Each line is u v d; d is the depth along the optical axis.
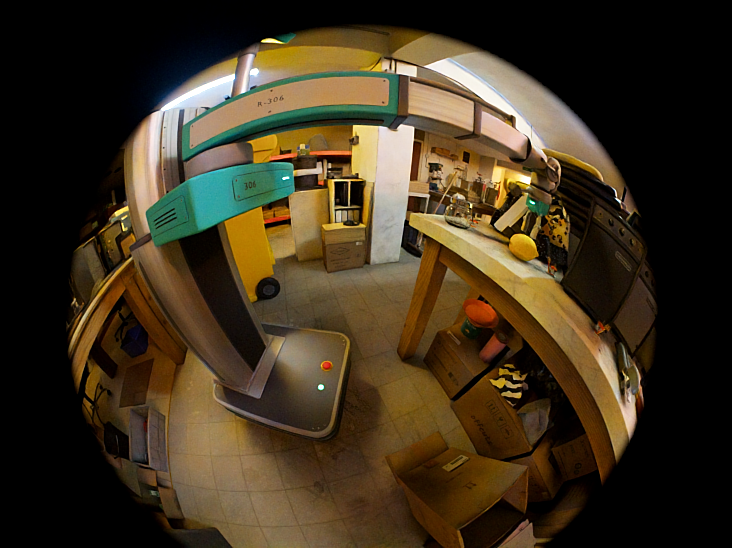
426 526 0.313
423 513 0.329
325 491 0.531
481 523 0.225
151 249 0.189
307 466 0.614
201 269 0.350
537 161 0.149
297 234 1.696
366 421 0.801
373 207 1.461
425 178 3.777
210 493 0.364
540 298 0.248
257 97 0.094
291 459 0.628
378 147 1.061
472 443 0.674
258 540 0.247
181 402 0.691
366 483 0.572
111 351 0.672
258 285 1.304
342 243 1.587
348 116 0.161
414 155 3.242
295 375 0.682
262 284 1.309
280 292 1.512
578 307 0.235
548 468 0.259
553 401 0.405
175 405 0.660
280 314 1.314
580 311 0.224
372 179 1.312
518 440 0.411
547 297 0.243
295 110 0.132
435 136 2.885
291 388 0.639
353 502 0.499
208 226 0.185
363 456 0.671
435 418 0.803
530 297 0.271
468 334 0.839
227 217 0.208
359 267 1.835
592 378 0.127
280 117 0.137
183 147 0.110
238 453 0.590
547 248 0.383
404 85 0.102
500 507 0.252
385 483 0.571
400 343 1.036
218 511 0.300
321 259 1.965
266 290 1.363
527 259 0.349
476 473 0.346
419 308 0.782
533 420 0.376
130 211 0.116
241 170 0.185
